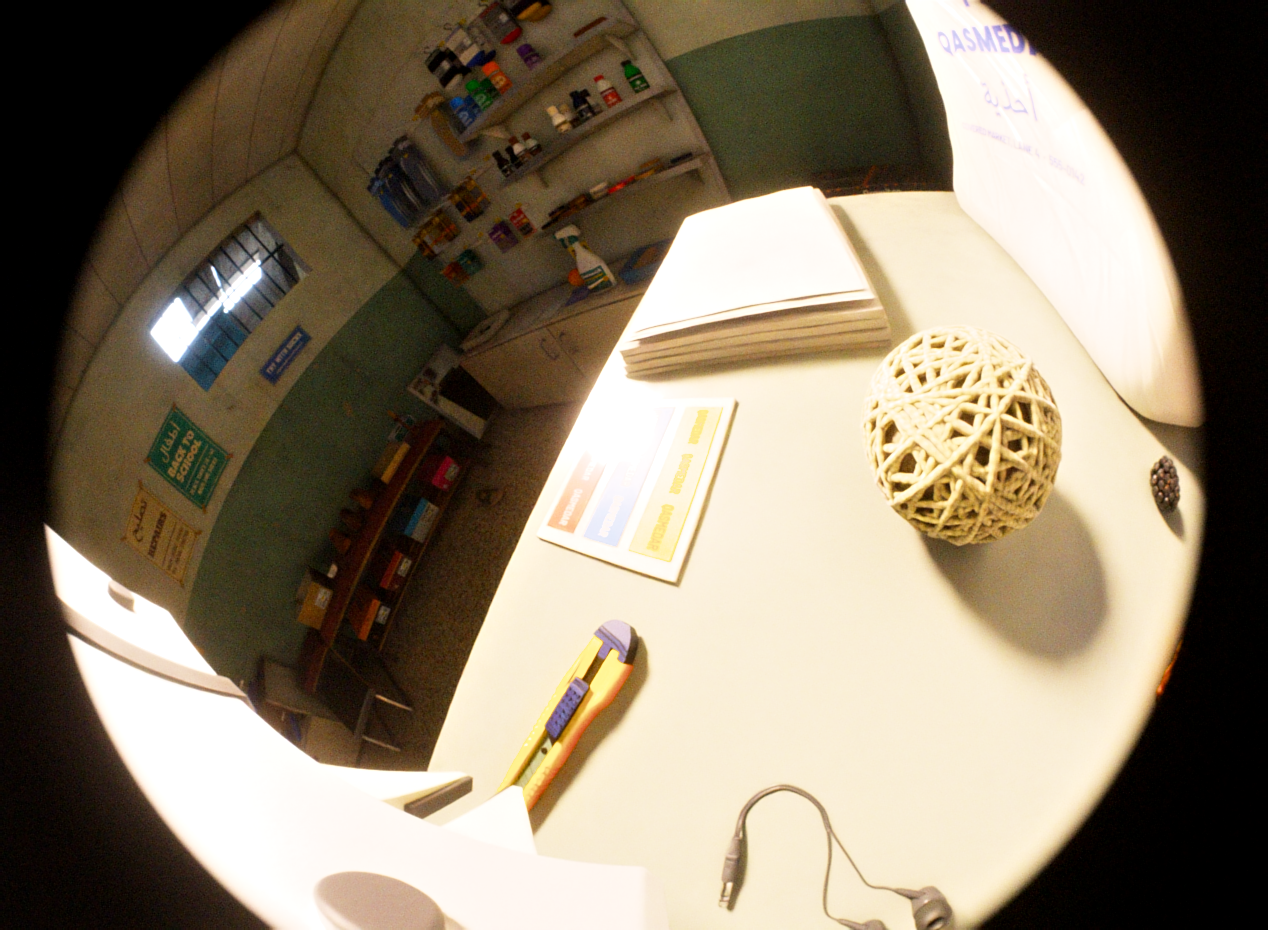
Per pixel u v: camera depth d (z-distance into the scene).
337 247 1.254
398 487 1.397
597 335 1.194
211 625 0.705
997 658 0.052
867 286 0.133
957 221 0.151
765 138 0.672
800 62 0.403
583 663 0.120
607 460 0.188
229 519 0.901
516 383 1.663
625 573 0.145
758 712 0.087
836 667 0.083
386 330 1.626
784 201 0.238
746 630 0.106
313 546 1.306
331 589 1.134
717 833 0.065
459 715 0.137
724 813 0.069
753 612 0.109
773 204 0.244
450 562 1.527
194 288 2.075
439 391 1.838
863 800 0.051
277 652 1.014
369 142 0.825
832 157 0.634
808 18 0.255
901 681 0.069
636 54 0.512
